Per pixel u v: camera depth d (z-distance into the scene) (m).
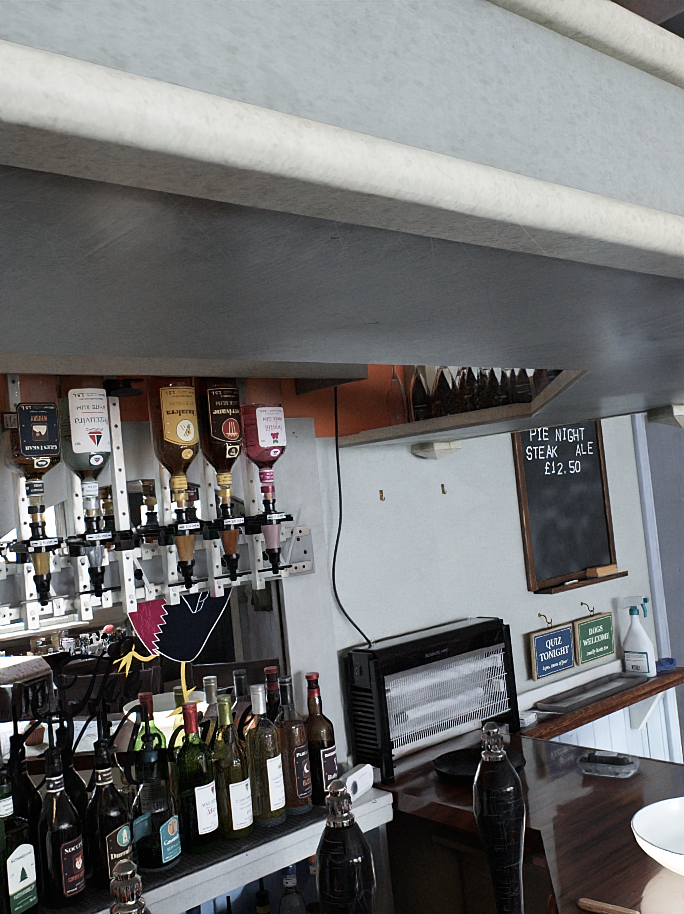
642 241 0.481
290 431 2.208
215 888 1.781
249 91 0.329
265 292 0.517
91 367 1.632
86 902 1.648
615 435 3.221
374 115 0.372
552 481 2.935
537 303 0.631
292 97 0.343
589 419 2.121
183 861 1.796
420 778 2.185
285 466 2.188
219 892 1.786
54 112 0.264
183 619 1.990
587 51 0.486
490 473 2.745
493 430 2.206
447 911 2.445
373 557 2.394
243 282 0.489
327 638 2.221
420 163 0.362
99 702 1.843
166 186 0.325
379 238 0.430
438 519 2.574
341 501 2.279
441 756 2.239
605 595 3.083
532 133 0.445
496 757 0.955
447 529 2.594
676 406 1.888
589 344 0.863
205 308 0.543
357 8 0.371
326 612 2.227
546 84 0.457
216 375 1.809
